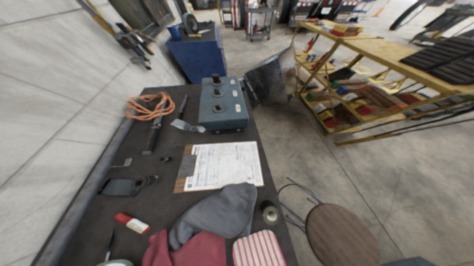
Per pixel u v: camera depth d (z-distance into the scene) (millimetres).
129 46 513
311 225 455
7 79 243
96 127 380
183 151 380
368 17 5894
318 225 455
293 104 1740
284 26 4751
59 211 278
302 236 840
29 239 235
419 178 1085
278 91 1263
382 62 749
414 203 963
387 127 1464
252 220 270
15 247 220
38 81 282
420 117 1453
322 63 1234
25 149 249
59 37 332
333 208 489
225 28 4566
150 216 275
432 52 627
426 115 1386
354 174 1109
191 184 314
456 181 1068
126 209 283
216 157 362
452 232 852
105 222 268
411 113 1617
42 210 256
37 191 254
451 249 798
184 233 239
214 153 371
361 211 930
